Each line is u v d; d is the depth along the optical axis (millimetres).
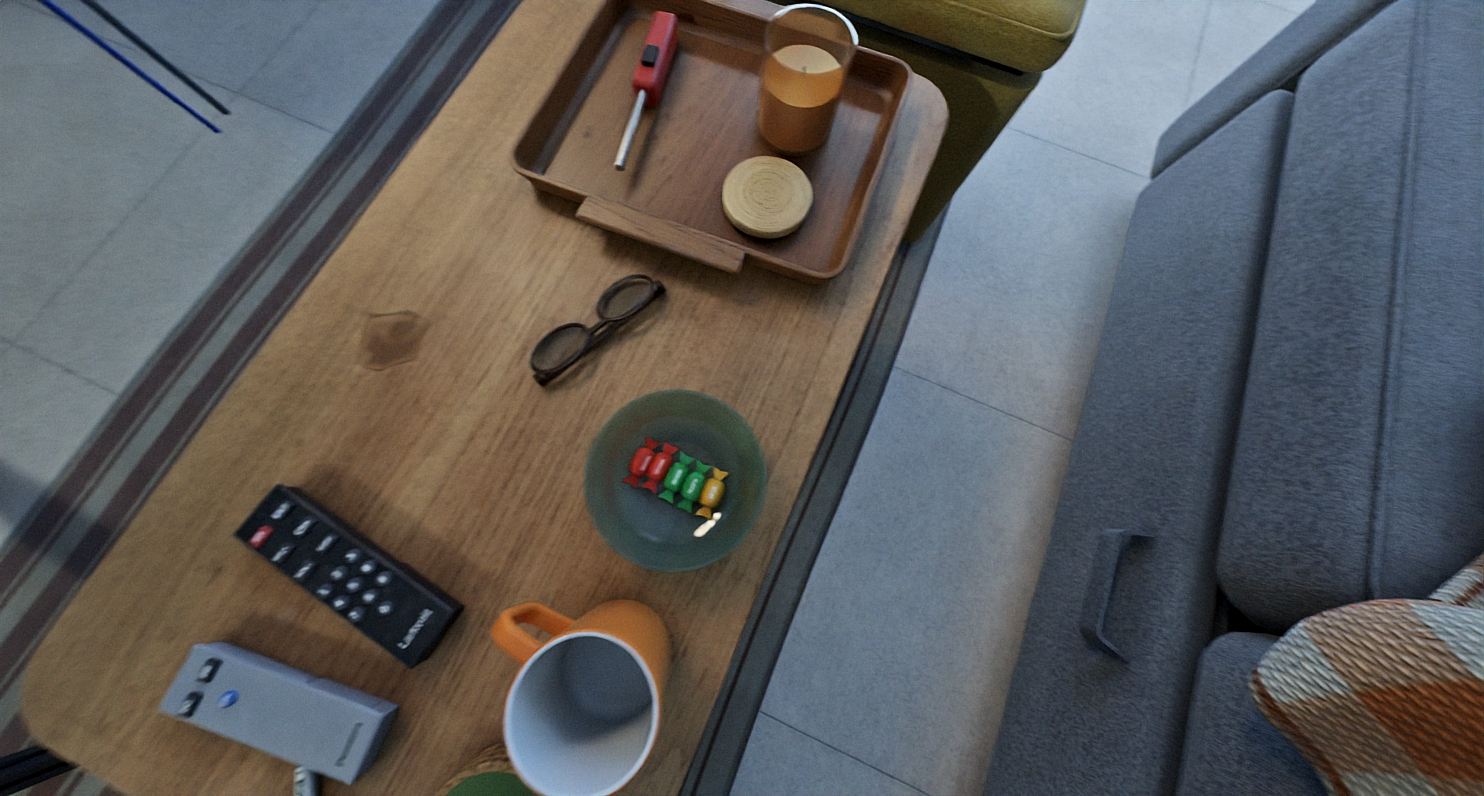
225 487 339
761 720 676
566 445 351
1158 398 571
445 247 391
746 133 421
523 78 436
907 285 846
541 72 438
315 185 873
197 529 331
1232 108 685
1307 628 303
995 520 753
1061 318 845
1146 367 612
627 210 369
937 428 789
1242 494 427
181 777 294
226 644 309
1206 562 455
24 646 673
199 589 322
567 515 339
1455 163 409
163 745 298
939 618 715
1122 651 479
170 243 845
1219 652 396
